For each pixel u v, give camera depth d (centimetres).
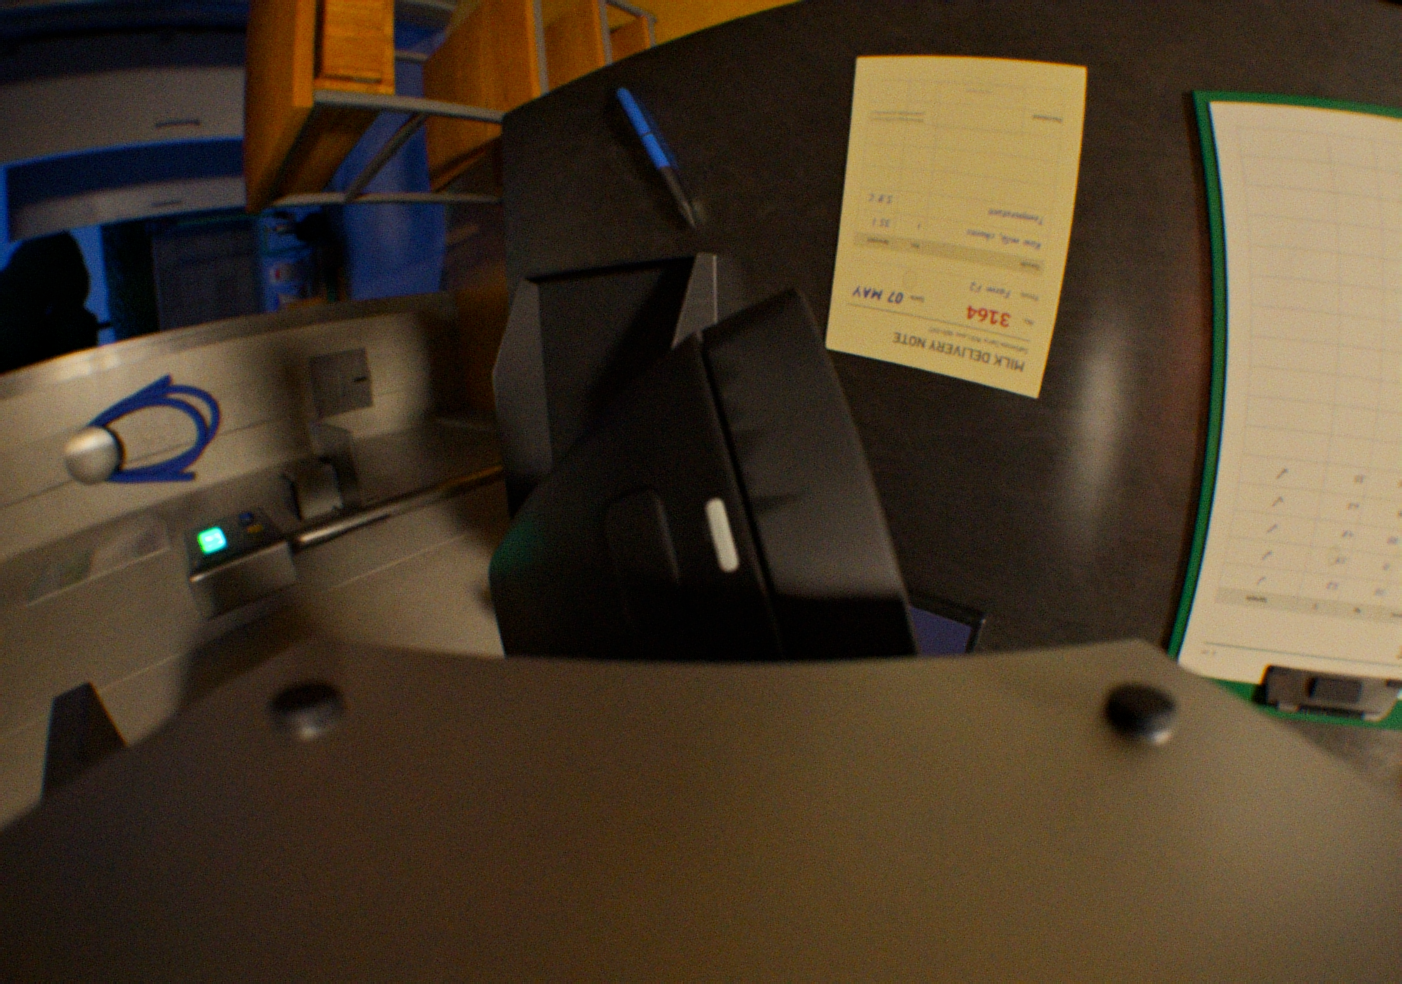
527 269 44.7
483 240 188.9
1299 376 16.6
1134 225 19.7
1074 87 18.7
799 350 7.9
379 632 69.0
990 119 21.7
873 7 22.4
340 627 69.5
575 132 36.9
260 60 66.5
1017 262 23.7
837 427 7.6
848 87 25.2
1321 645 18.1
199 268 399.1
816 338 7.9
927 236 25.9
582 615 9.6
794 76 26.6
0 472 78.6
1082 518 25.7
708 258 33.0
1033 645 29.2
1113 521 24.7
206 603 55.0
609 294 39.5
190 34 136.3
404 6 145.9
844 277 29.4
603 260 39.4
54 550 89.9
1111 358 22.5
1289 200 14.3
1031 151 21.2
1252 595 20.4
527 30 88.4
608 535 8.7
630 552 8.4
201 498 129.3
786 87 27.1
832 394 7.7
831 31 24.3
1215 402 19.7
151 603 70.7
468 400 225.6
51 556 86.2
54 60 83.3
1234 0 11.9
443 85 108.9
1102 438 24.0
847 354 31.0
